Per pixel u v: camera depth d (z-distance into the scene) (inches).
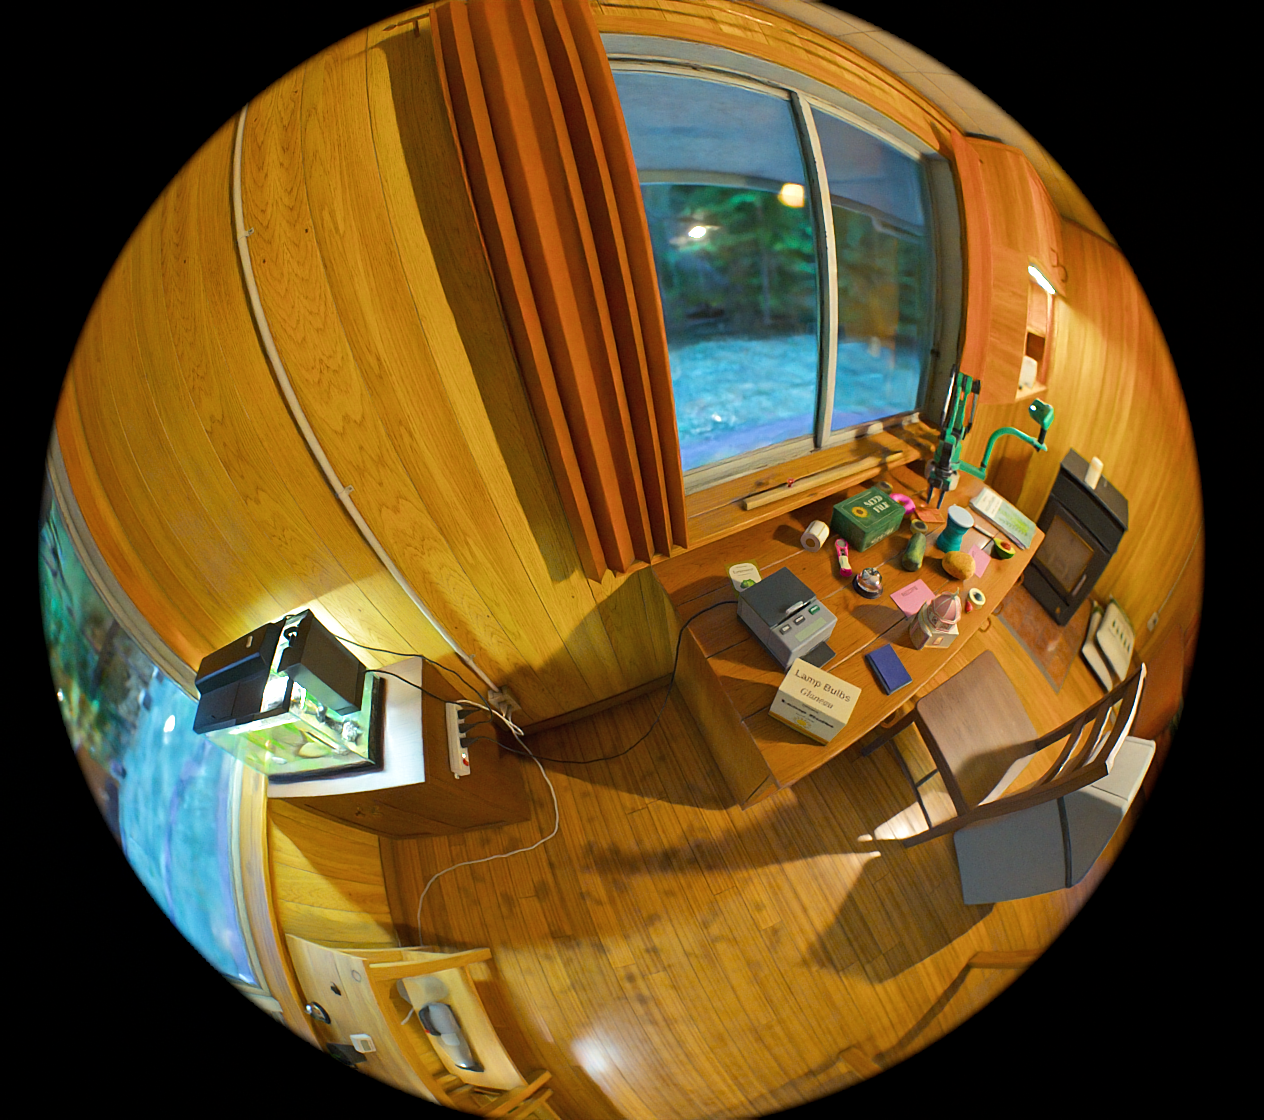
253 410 15.94
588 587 38.30
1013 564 25.70
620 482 28.05
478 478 27.05
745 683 26.17
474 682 42.22
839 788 38.42
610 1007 19.36
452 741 32.02
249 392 15.02
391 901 29.67
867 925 21.03
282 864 17.34
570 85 7.94
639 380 22.63
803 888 29.17
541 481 29.14
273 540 22.30
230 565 21.07
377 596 29.95
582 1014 18.32
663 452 27.67
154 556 14.85
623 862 37.48
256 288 10.63
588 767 49.15
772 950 23.13
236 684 18.07
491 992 20.46
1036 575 43.63
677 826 40.39
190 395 11.63
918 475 40.25
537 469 28.37
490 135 9.80
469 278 17.83
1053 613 38.80
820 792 38.93
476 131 8.94
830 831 34.20
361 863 30.63
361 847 33.04
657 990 21.30
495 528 30.32
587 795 45.78
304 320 14.50
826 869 30.19
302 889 17.23
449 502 27.35
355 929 19.35
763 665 26.93
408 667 33.47
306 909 15.13
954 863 21.59
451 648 37.29
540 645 41.63
